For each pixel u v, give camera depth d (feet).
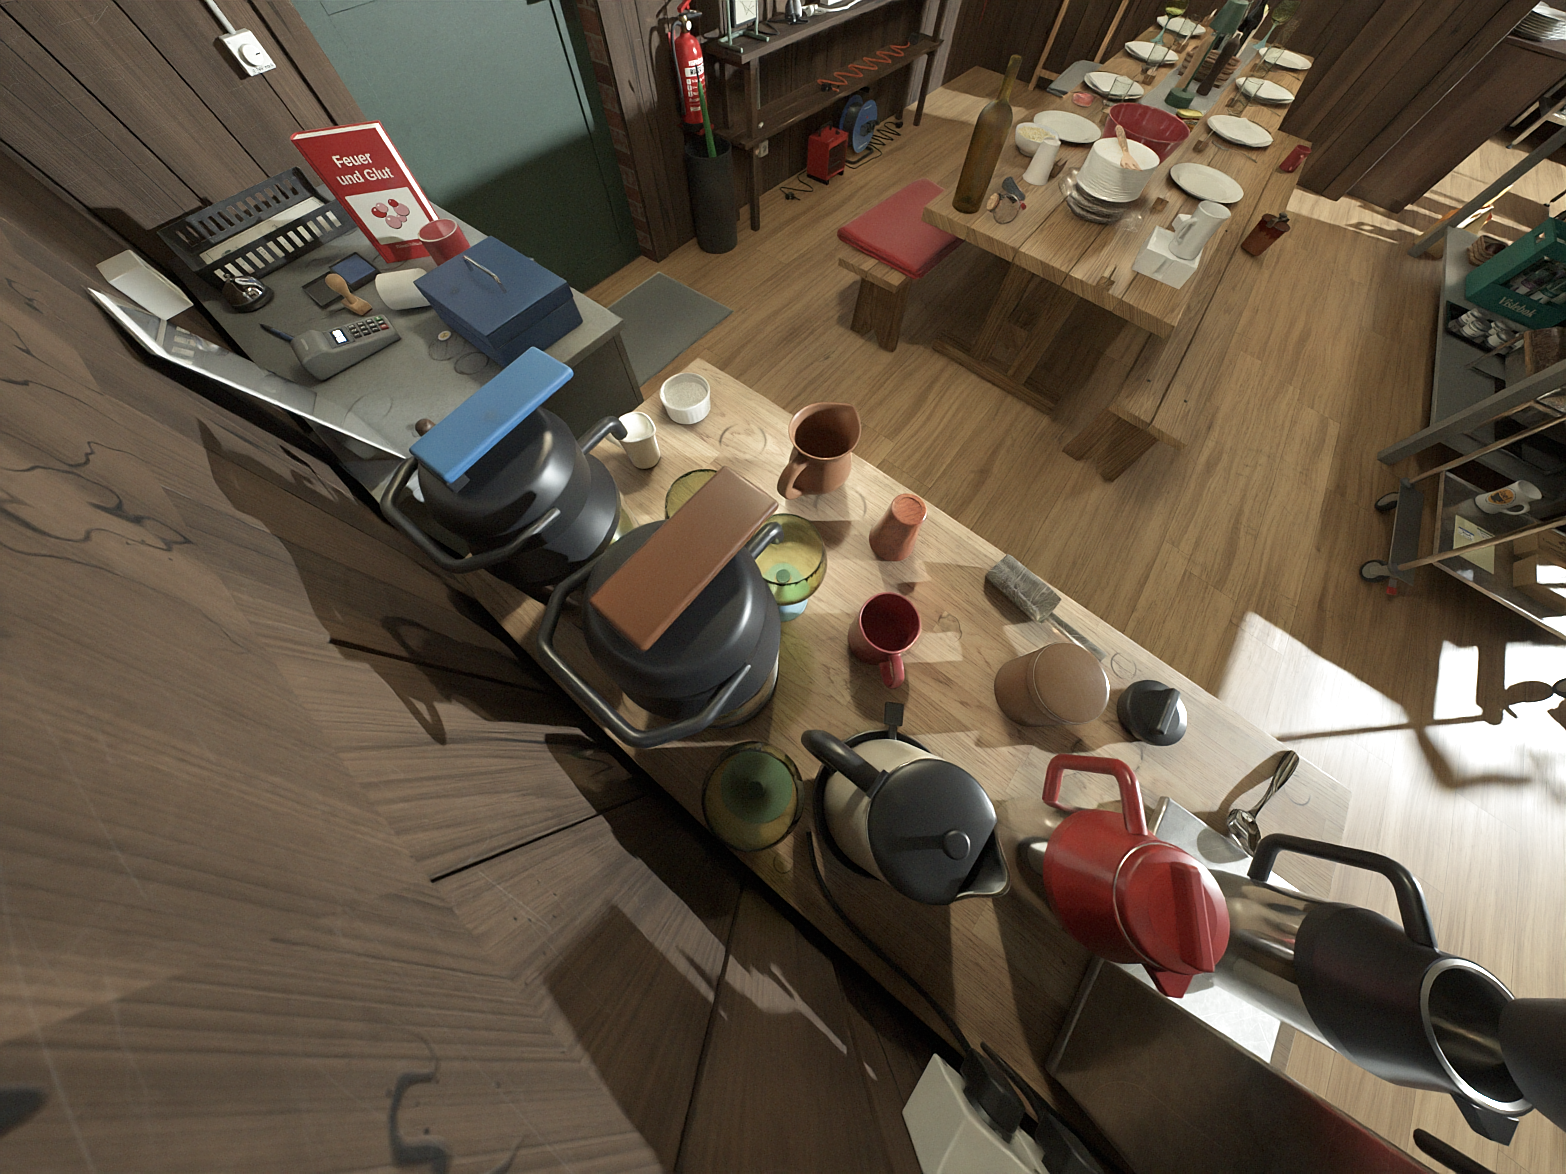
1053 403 6.336
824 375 6.743
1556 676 4.985
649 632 0.884
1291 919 1.254
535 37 4.872
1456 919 3.954
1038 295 5.951
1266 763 1.920
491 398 1.124
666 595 0.916
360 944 0.494
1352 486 6.144
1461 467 6.349
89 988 0.308
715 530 0.977
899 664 1.827
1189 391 4.807
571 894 0.896
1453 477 5.240
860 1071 1.109
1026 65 11.370
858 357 6.915
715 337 7.049
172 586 0.729
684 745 1.943
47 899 0.329
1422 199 9.833
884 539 2.202
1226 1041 1.089
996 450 6.241
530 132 5.438
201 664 0.648
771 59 7.015
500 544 1.206
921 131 10.171
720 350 6.930
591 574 1.036
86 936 0.329
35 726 0.416
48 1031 0.278
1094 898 1.173
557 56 5.149
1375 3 7.546
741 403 2.723
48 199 2.202
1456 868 4.138
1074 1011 1.517
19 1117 0.244
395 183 2.643
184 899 0.400
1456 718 4.772
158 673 0.577
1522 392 4.931
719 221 7.423
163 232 2.920
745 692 1.231
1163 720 1.829
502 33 4.629
